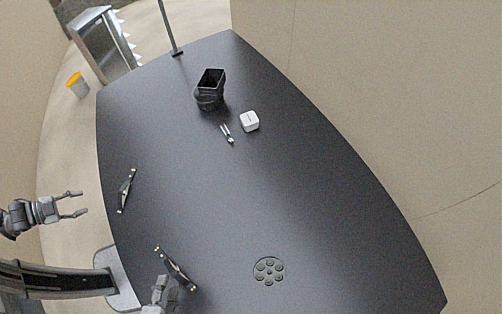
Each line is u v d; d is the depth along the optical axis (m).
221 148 0.588
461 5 0.145
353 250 0.421
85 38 0.980
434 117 0.364
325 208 0.487
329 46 0.605
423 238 0.517
